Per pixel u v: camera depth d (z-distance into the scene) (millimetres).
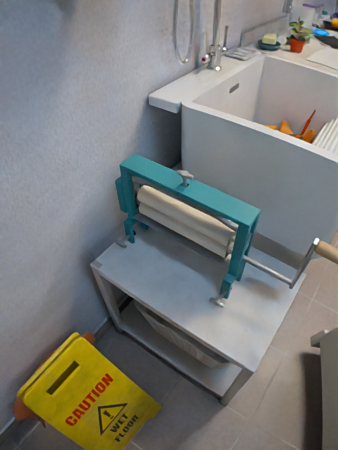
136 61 743
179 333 1176
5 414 936
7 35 447
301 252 872
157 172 748
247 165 795
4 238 658
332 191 682
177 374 1189
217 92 906
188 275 893
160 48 790
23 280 767
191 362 1125
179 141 1117
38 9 465
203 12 856
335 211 712
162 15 727
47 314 918
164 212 800
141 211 868
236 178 849
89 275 1024
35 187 672
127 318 1251
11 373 879
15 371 893
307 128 1179
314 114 1121
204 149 852
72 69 601
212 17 907
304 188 728
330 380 953
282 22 1357
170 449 996
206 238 776
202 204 677
